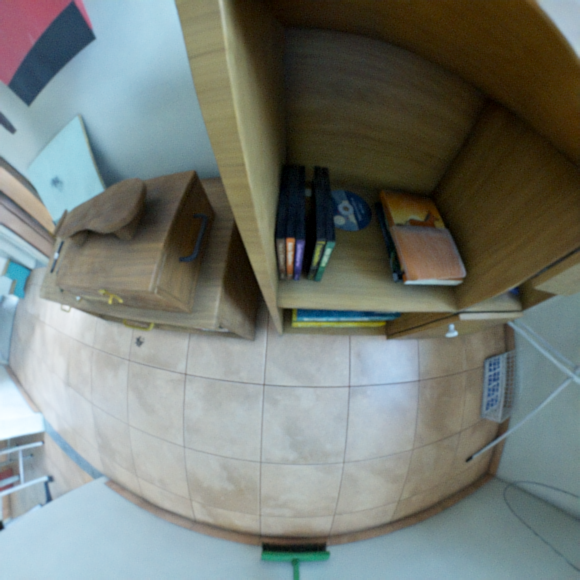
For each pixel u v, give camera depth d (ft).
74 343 2.249
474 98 0.349
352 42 0.347
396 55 0.347
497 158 0.473
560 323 0.844
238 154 0.241
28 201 1.133
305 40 0.378
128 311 0.993
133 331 2.392
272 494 1.698
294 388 2.203
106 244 0.712
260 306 2.533
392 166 1.135
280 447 1.953
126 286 0.637
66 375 2.003
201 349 2.343
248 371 2.267
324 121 0.897
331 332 2.181
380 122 0.830
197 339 2.384
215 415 2.073
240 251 1.547
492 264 0.725
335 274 1.123
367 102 0.719
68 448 1.344
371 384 2.201
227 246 1.130
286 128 0.964
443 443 1.808
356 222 1.244
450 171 0.967
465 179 0.834
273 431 2.024
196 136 1.017
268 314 2.500
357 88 0.643
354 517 1.471
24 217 1.171
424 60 0.302
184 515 1.385
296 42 0.394
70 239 0.617
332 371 2.267
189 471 1.759
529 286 0.924
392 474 1.732
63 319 2.387
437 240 0.988
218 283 1.052
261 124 0.316
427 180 1.165
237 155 0.243
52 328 2.292
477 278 0.861
